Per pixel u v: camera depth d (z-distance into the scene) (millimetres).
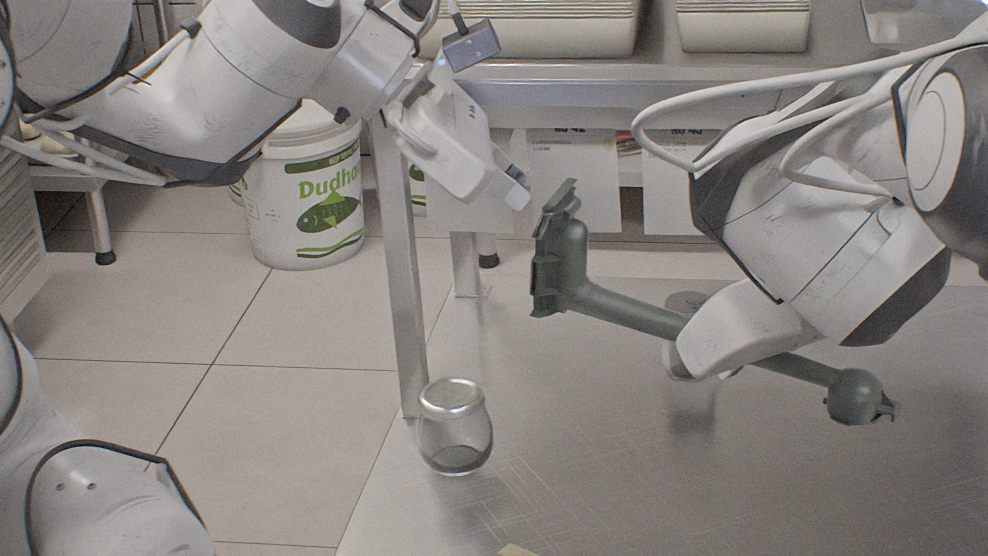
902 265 1250
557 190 1533
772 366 1516
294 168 3997
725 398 1798
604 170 1634
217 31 1333
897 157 1075
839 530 1593
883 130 1083
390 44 1435
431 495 1682
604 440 1745
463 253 1999
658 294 1999
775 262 1267
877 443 1710
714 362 1417
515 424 1781
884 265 1247
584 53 1605
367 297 3992
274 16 1318
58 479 1150
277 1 1321
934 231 899
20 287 3728
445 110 1477
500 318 1975
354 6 1435
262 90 1341
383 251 4187
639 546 1592
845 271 1249
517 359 1893
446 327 1965
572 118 1598
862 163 1114
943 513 1605
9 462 1173
